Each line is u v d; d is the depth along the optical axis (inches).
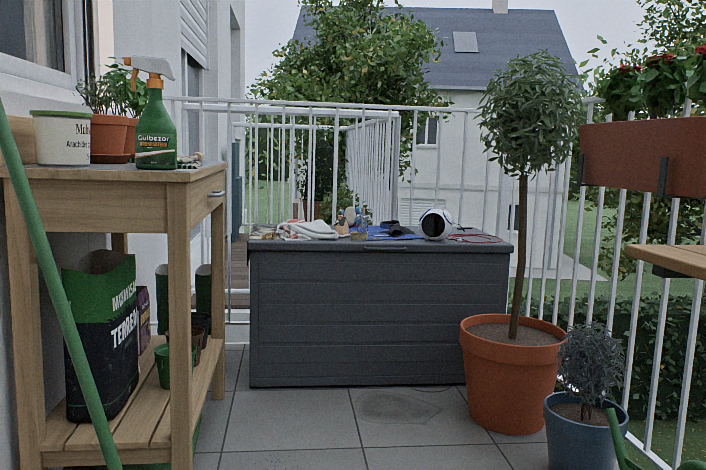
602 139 53.32
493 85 65.31
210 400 74.83
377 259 77.41
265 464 60.34
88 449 47.50
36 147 44.49
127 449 48.21
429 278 78.58
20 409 46.25
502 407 67.47
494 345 65.75
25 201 36.71
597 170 54.46
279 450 63.24
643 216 58.80
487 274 79.46
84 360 38.95
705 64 42.66
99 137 52.20
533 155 64.49
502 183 96.15
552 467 59.69
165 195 45.35
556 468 58.98
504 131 67.11
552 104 61.54
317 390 78.93
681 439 53.13
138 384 59.16
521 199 68.27
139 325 66.34
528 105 62.55
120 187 44.86
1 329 45.30
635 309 60.12
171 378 47.30
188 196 46.00
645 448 57.96
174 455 48.36
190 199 46.97
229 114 89.84
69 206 44.64
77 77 71.32
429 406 75.16
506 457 63.31
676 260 26.88
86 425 50.41
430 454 63.38
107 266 57.84
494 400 67.71
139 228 45.51
